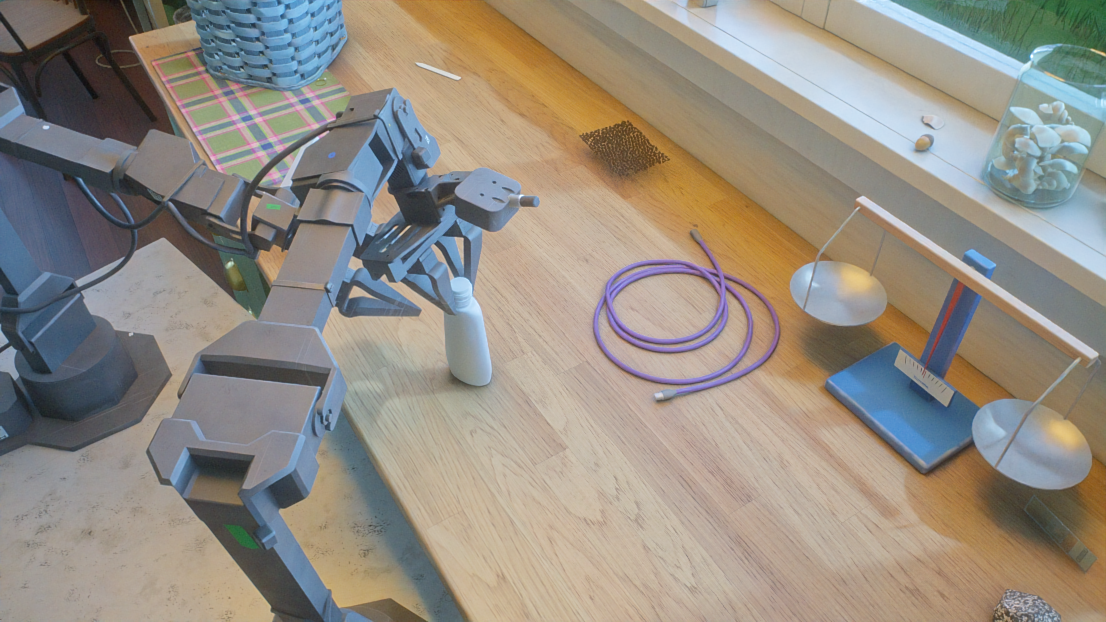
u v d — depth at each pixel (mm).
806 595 750
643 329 990
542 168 1226
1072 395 854
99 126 2825
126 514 1009
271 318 598
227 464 528
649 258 1081
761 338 978
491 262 1078
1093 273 753
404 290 1041
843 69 1018
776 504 818
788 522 804
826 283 952
